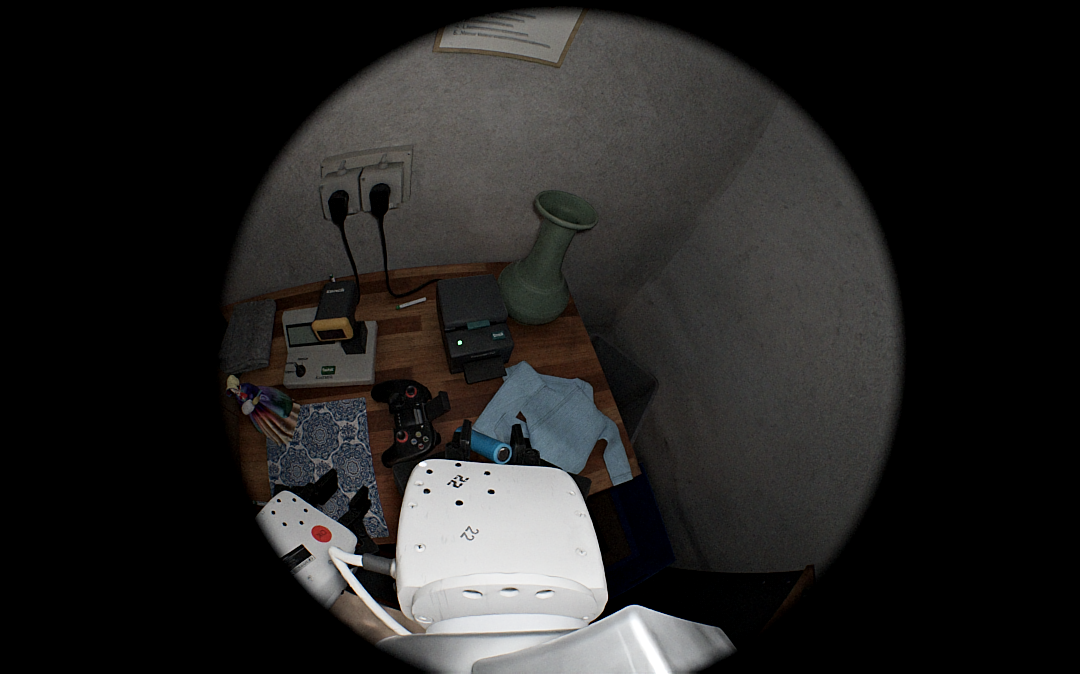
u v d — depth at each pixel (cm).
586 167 58.9
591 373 66.9
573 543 10.4
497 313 56.2
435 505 11.0
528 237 75.3
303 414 38.6
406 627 32.2
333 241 49.8
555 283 58.5
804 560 48.1
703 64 32.1
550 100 40.4
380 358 51.1
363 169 36.5
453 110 36.2
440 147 42.9
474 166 50.2
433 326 59.0
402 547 8.1
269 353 38.9
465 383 55.5
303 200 35.7
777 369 67.0
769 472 68.3
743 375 78.9
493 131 43.8
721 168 65.4
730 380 83.6
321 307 32.6
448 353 50.5
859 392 41.1
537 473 16.0
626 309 129.8
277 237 38.1
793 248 55.6
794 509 56.9
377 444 43.1
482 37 21.8
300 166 28.8
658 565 99.4
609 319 137.1
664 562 100.0
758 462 72.4
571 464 50.2
